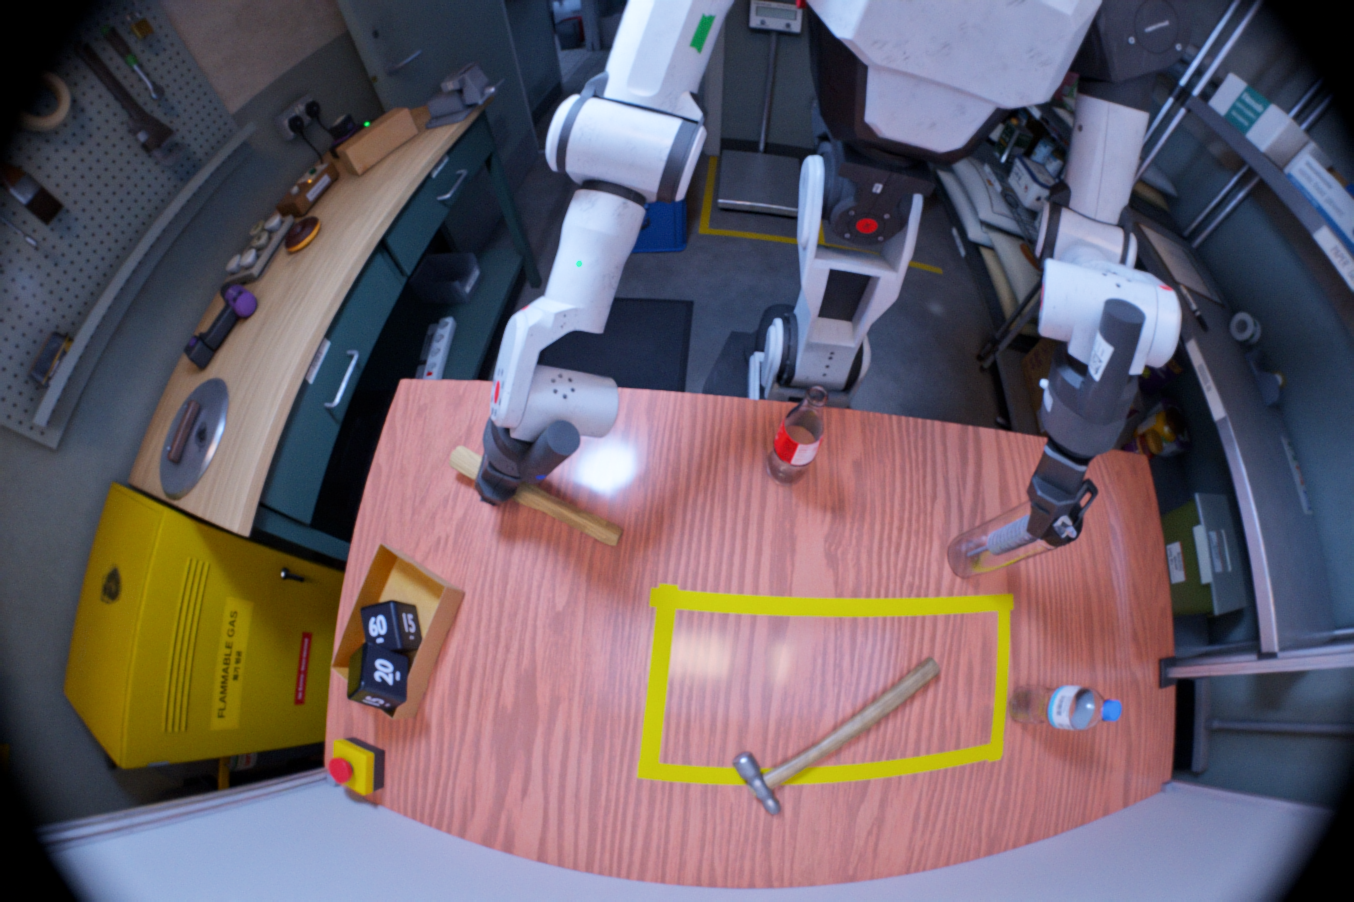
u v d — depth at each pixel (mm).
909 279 1763
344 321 704
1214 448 695
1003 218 1476
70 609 330
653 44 271
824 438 678
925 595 582
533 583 601
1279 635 287
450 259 1453
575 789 490
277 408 550
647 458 669
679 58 281
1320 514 342
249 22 452
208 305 684
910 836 440
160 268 512
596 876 431
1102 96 229
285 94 679
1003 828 422
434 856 376
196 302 643
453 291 1411
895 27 231
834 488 647
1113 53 179
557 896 363
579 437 418
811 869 433
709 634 574
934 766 481
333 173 800
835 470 658
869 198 492
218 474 503
